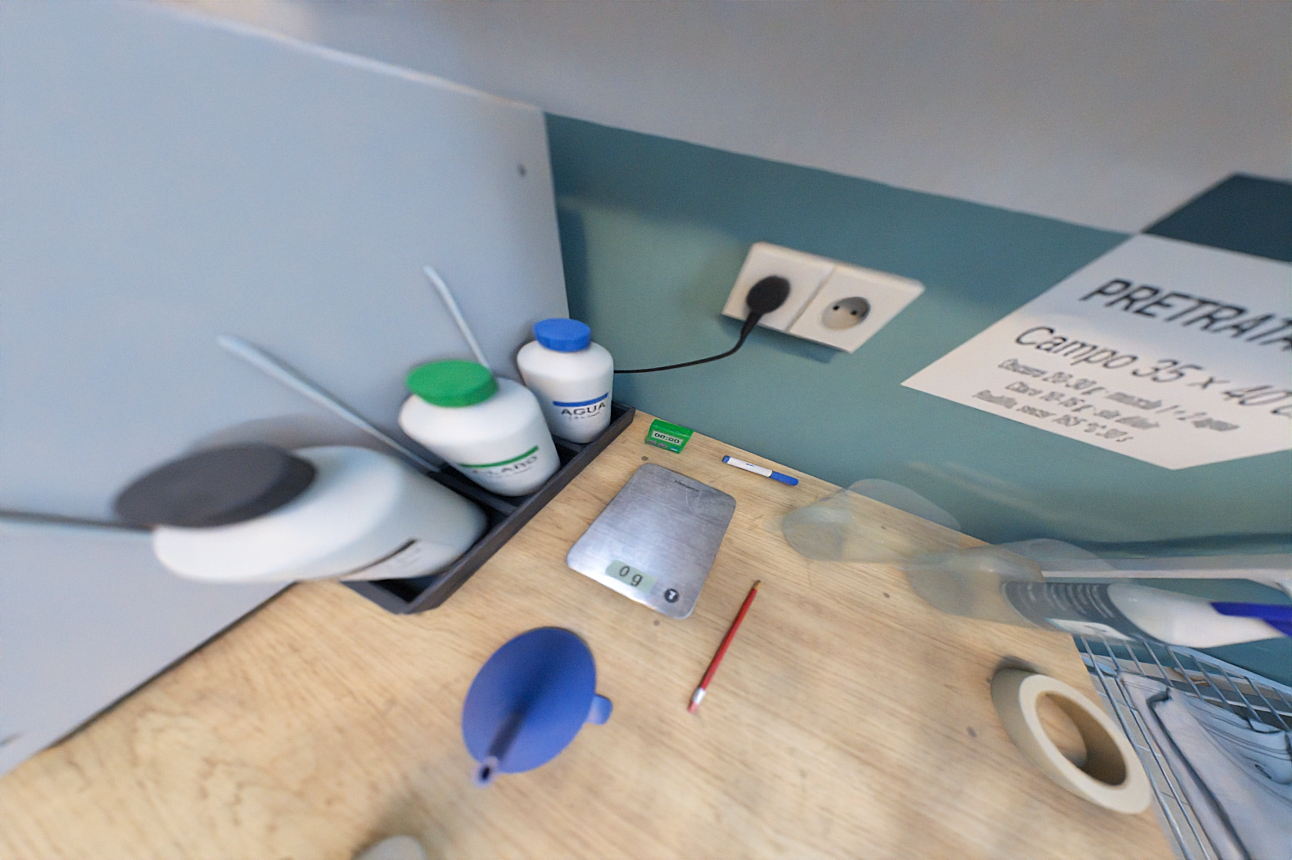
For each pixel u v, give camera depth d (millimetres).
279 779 196
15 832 170
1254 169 153
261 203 132
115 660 187
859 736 258
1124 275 199
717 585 332
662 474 414
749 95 201
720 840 207
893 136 191
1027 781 254
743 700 263
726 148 227
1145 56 141
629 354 475
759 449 549
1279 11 124
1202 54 136
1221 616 248
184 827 179
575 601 298
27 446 119
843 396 374
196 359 142
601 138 254
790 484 447
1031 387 278
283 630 249
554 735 210
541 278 294
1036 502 389
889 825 224
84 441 130
